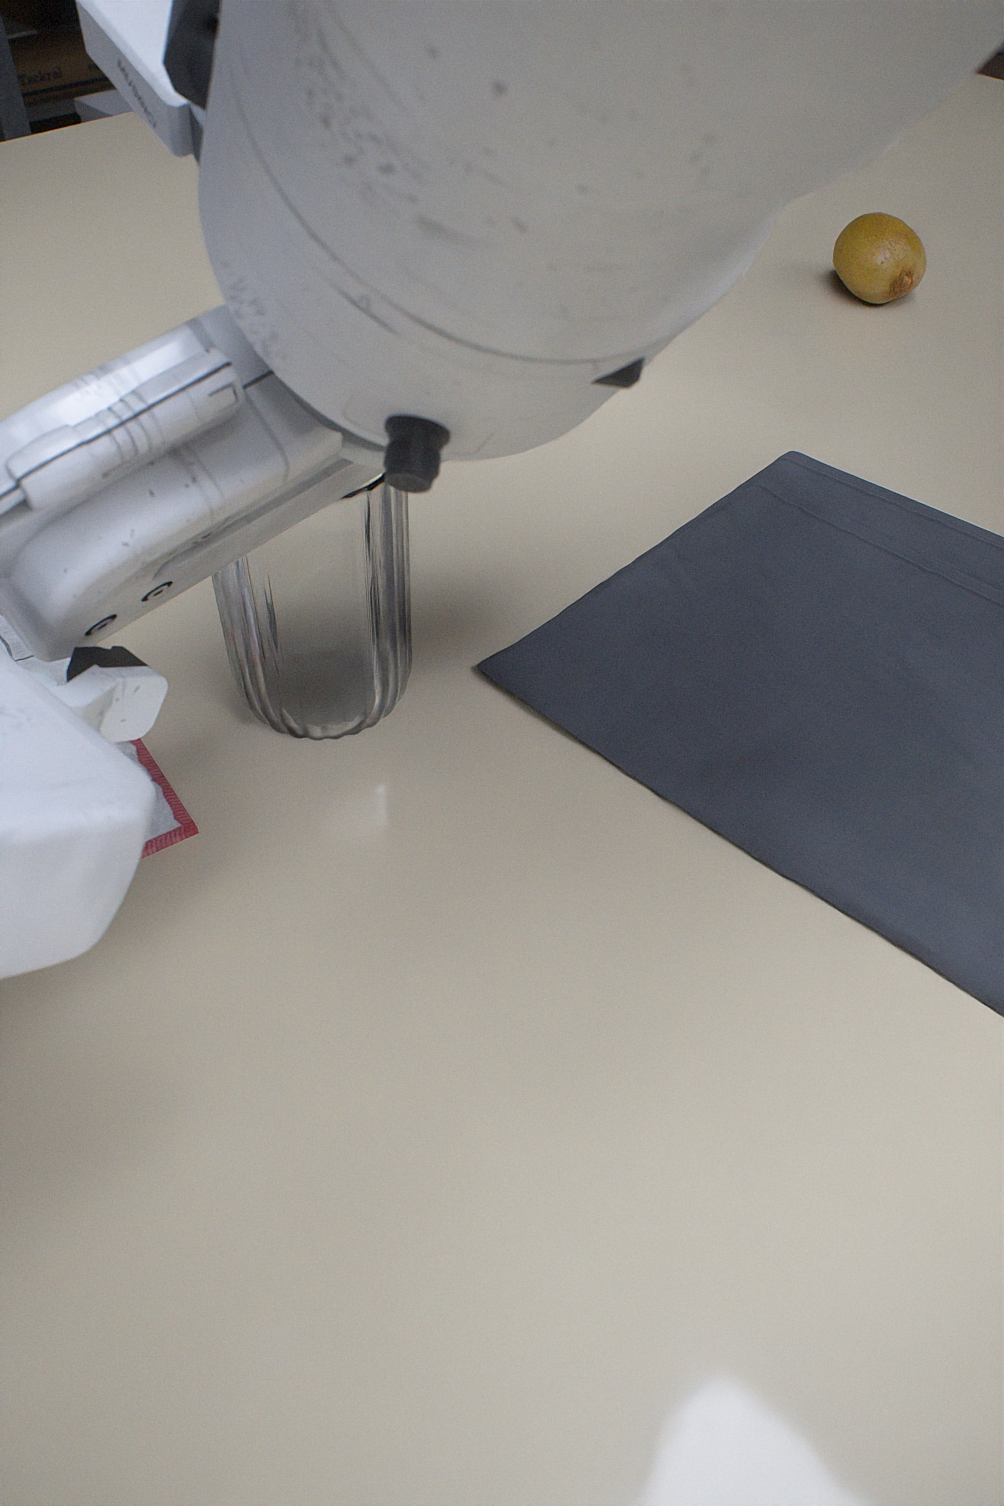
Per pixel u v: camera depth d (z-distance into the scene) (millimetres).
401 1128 291
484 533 481
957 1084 304
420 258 146
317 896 343
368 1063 304
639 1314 260
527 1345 255
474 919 338
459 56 111
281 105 142
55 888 184
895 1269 269
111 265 668
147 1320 257
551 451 530
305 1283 263
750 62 101
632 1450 241
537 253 142
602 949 332
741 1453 241
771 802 369
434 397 178
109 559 212
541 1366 252
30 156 797
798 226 739
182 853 353
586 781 380
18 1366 249
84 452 194
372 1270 266
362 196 143
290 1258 267
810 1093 301
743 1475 238
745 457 531
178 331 219
